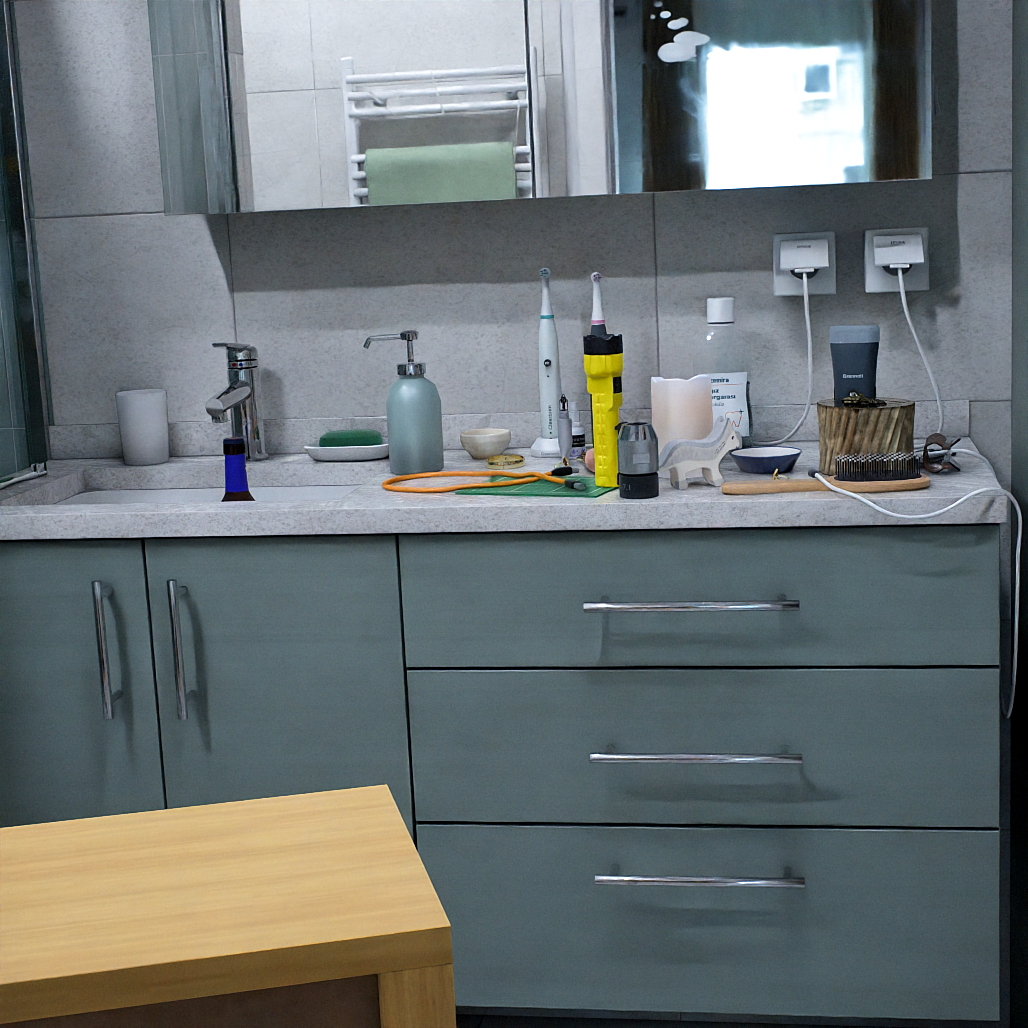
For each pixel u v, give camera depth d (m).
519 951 2.128
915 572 1.968
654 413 2.160
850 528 1.971
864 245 2.351
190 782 2.156
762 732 2.030
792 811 2.041
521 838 2.101
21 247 2.536
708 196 2.389
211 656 2.121
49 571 2.135
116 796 2.176
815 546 1.980
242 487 2.236
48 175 2.531
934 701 1.991
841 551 1.977
